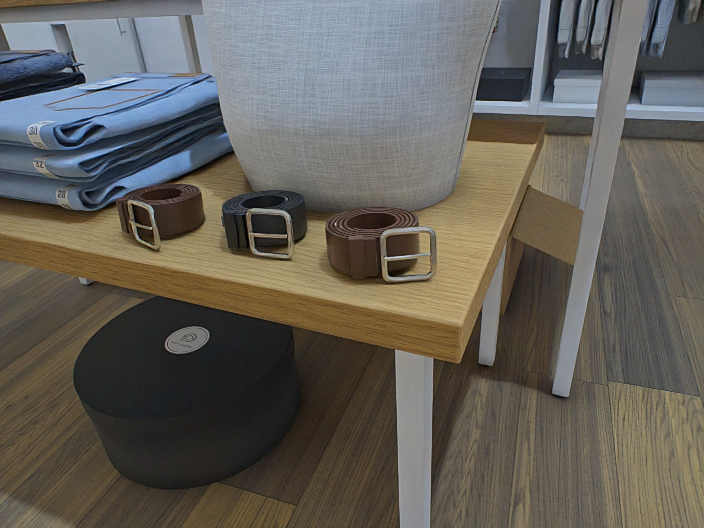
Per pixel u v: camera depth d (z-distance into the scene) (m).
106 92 0.741
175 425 0.770
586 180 1.371
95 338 0.949
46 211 0.629
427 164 0.529
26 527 0.804
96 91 0.751
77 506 0.831
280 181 0.571
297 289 0.434
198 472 0.832
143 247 0.524
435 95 0.489
